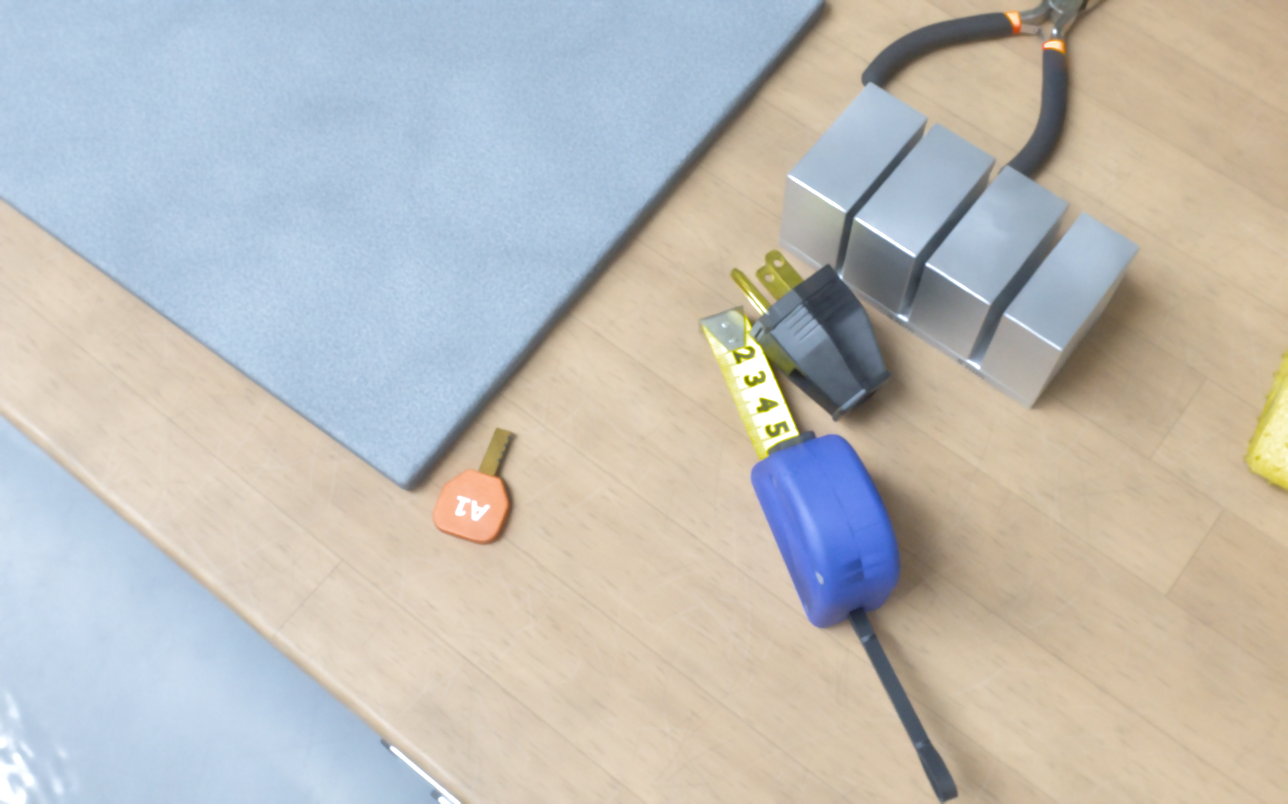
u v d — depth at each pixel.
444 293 0.521
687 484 0.500
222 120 0.553
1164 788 0.456
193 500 0.499
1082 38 0.577
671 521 0.494
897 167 0.496
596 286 0.532
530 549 0.491
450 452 0.506
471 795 0.457
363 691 0.471
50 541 1.445
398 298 0.520
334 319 0.517
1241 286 0.530
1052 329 0.469
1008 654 0.474
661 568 0.488
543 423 0.510
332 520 0.496
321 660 0.476
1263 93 0.565
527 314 0.517
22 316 0.530
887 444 0.505
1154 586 0.483
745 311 0.527
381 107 0.554
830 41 0.577
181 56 0.566
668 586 0.485
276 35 0.569
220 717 1.370
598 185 0.539
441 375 0.507
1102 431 0.506
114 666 1.391
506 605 0.483
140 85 0.560
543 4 0.574
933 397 0.512
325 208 0.536
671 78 0.559
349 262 0.526
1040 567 0.486
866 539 0.436
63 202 0.538
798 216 0.511
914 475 0.500
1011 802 0.454
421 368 0.508
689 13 0.571
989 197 0.490
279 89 0.558
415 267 0.525
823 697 0.469
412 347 0.512
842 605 0.448
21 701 1.378
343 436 0.498
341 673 0.474
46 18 0.574
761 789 0.457
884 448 0.505
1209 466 0.501
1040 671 0.472
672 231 0.542
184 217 0.535
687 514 0.495
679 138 0.547
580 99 0.555
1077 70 0.570
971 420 0.509
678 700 0.469
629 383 0.516
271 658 1.393
